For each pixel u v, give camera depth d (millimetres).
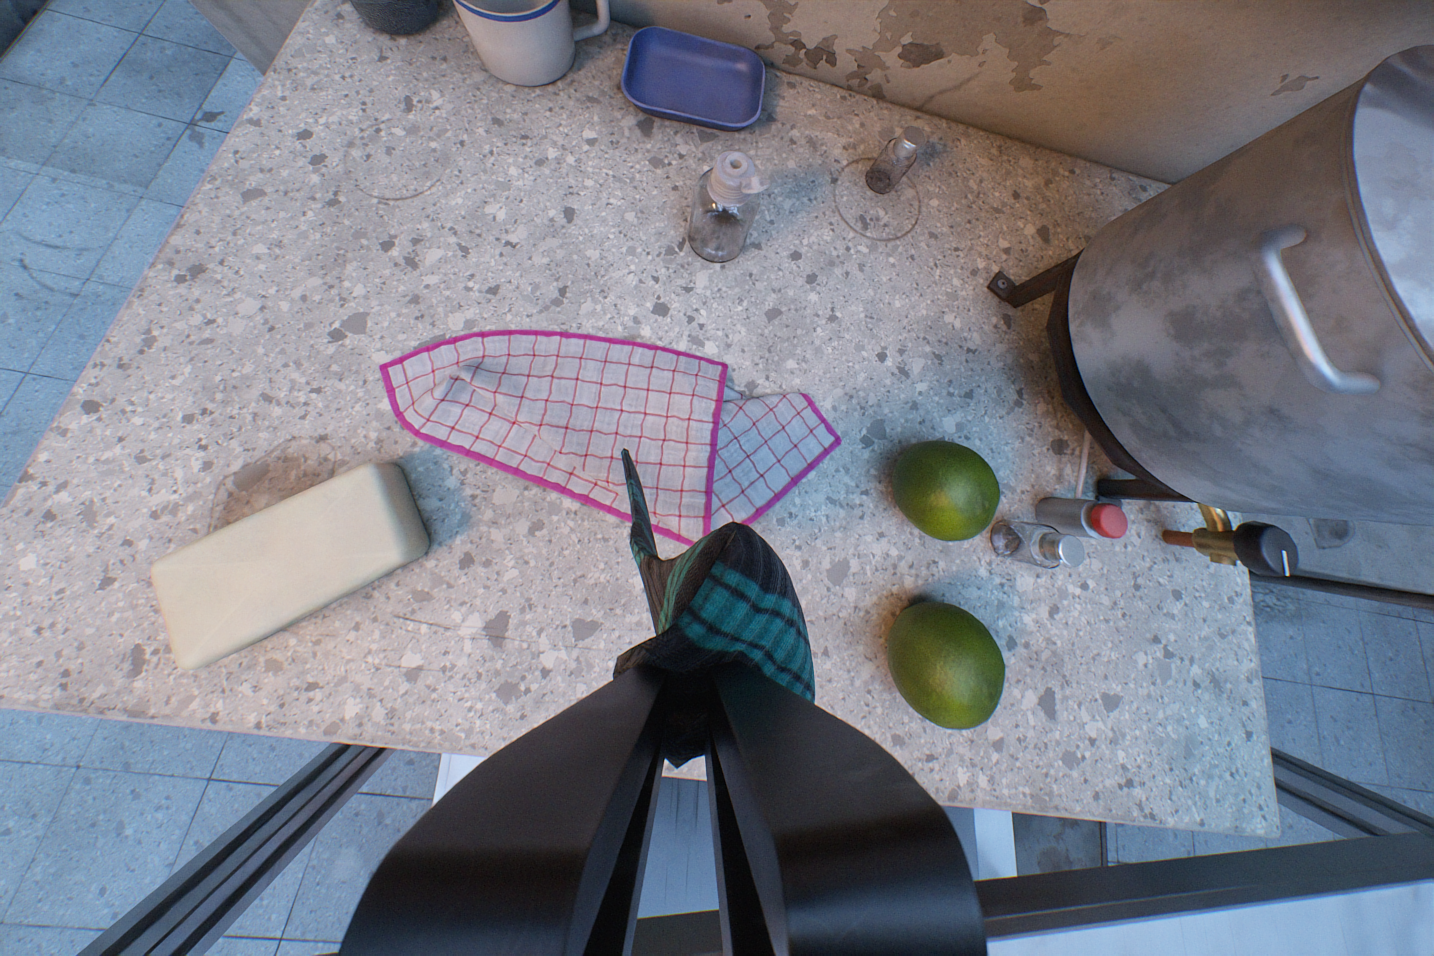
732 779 76
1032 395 465
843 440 419
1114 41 435
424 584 337
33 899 824
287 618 288
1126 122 513
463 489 357
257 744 927
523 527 357
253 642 296
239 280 367
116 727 898
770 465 400
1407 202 216
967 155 532
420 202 408
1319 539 761
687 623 103
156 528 318
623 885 78
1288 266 244
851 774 64
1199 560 450
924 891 51
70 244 1095
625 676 98
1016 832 1122
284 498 335
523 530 356
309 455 345
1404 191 217
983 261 497
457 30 459
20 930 812
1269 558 365
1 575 299
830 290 456
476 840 52
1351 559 762
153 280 357
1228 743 409
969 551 413
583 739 74
